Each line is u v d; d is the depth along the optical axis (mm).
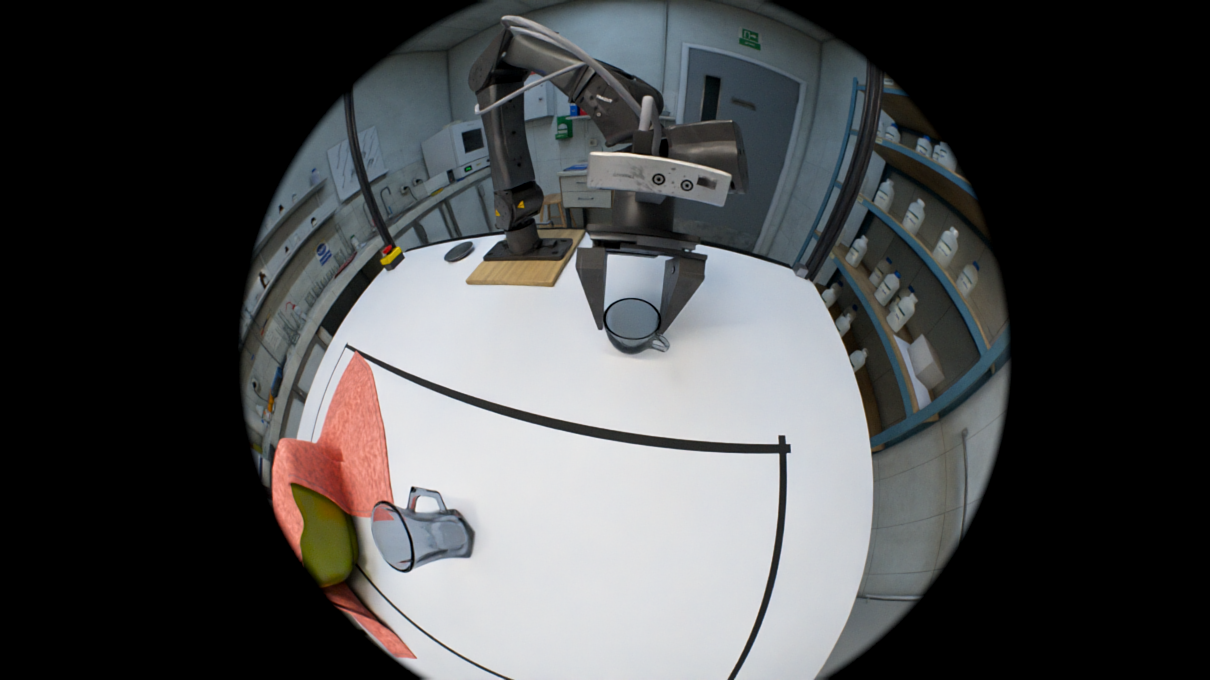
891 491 344
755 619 92
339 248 540
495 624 84
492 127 167
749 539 162
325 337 429
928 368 246
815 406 248
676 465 215
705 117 1034
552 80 98
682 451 223
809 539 145
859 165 148
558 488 198
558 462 214
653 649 83
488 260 395
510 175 244
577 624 105
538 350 291
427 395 243
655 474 210
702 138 117
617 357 288
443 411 233
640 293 356
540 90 822
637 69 722
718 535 169
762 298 367
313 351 338
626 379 271
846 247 779
